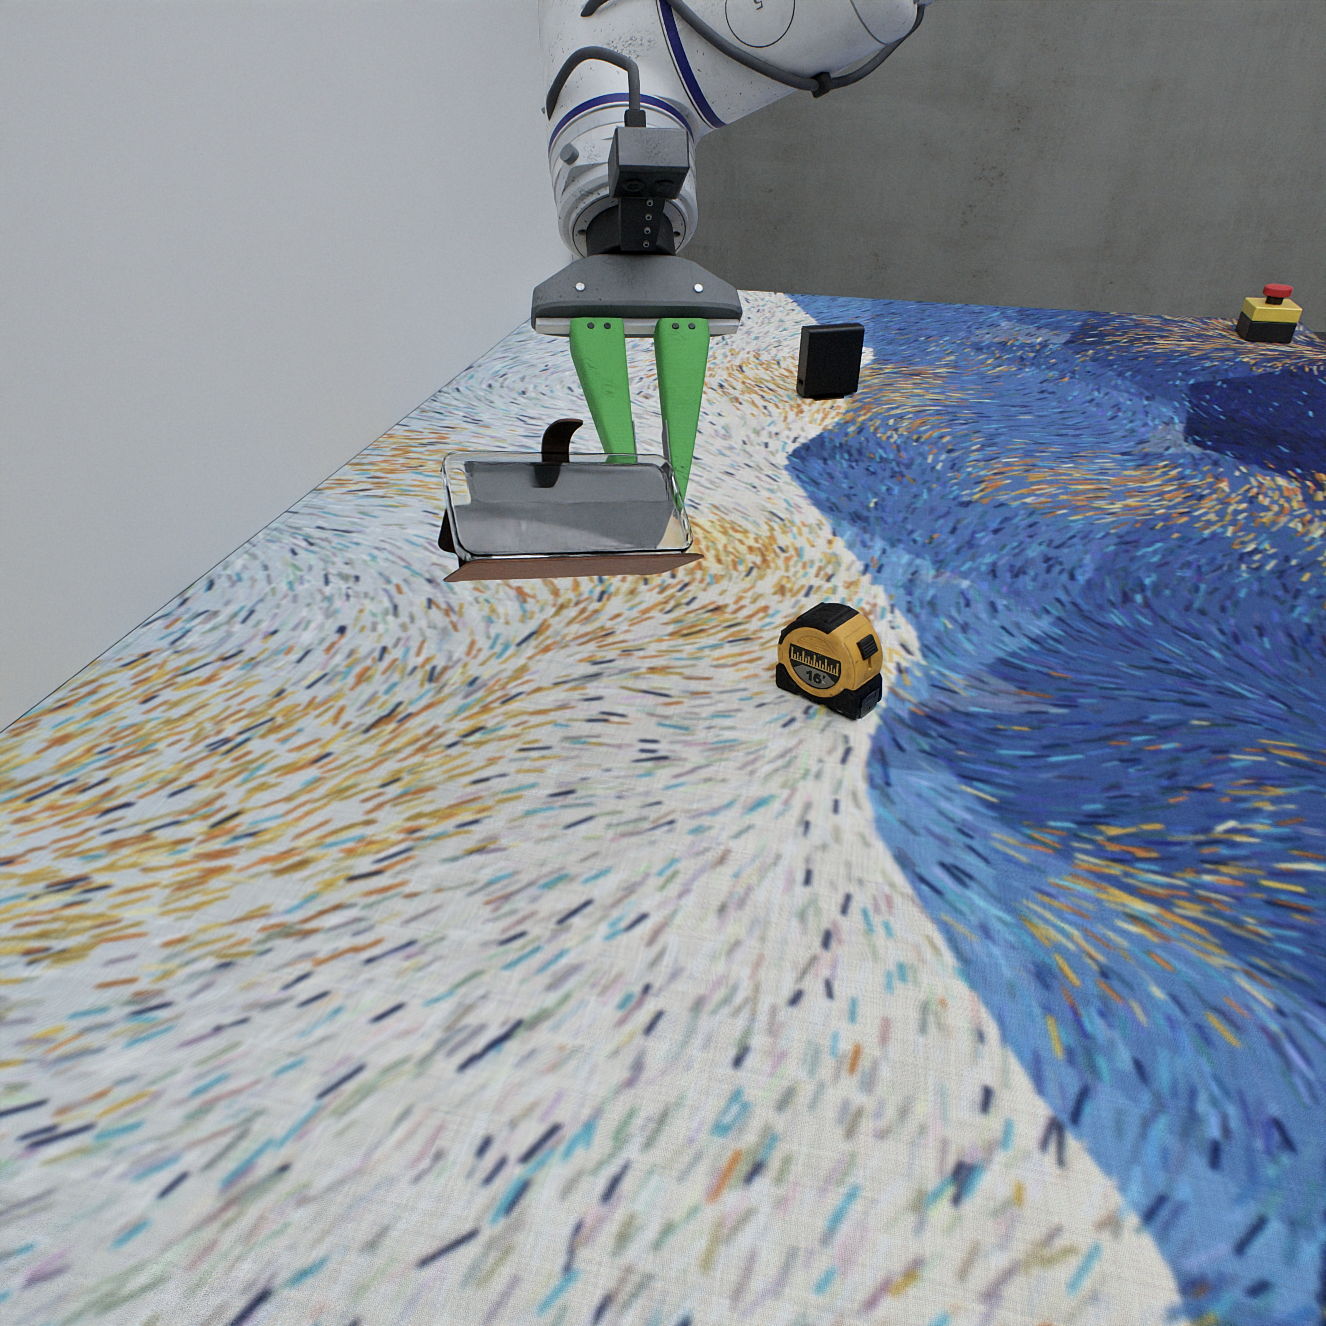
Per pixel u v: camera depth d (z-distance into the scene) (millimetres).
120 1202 474
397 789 718
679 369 655
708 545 1050
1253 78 2527
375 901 629
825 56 657
